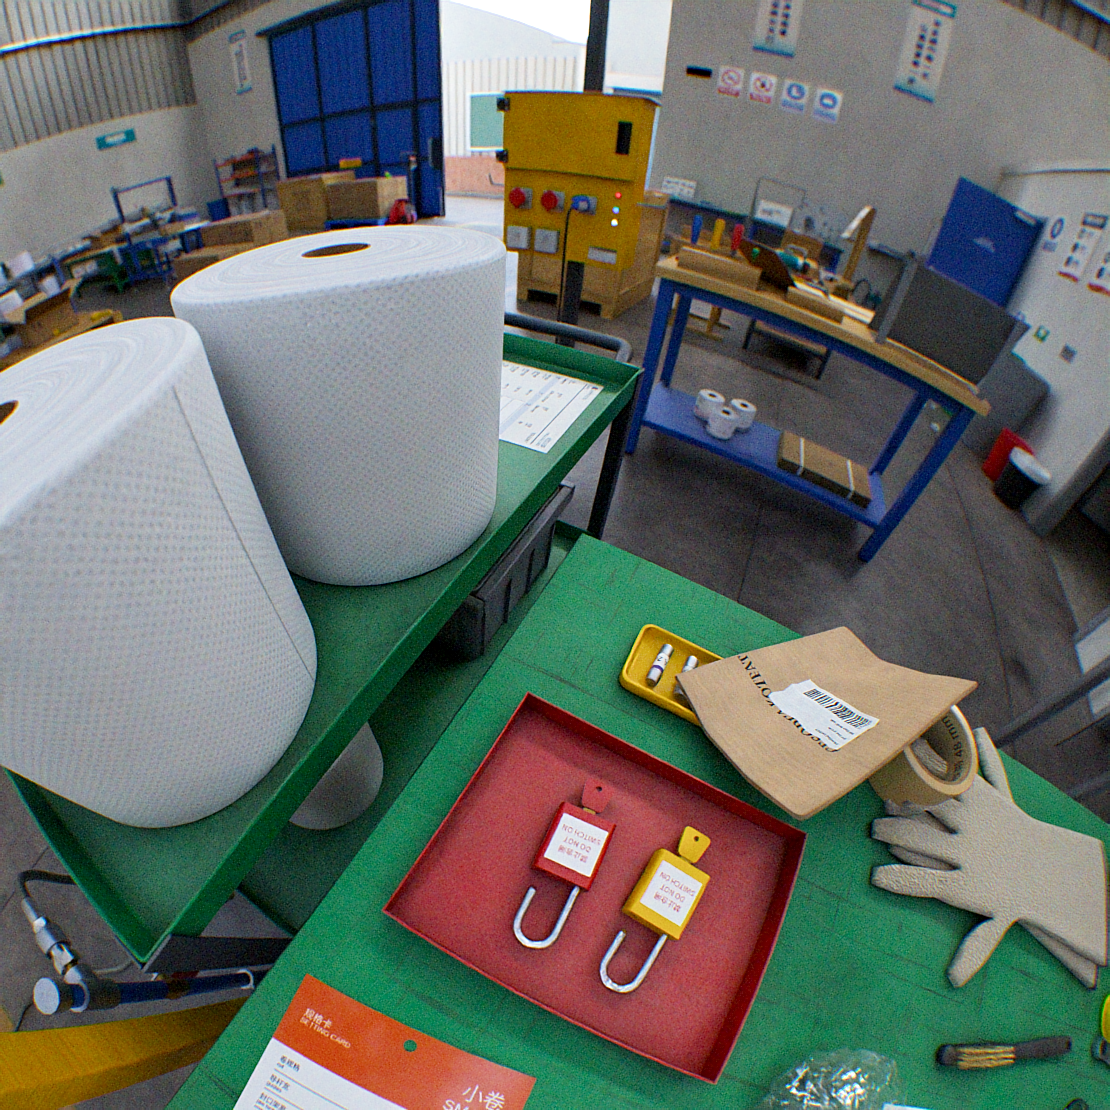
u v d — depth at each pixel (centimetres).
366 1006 22.7
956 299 75.6
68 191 484.6
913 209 286.0
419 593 38.2
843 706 29.0
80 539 12.6
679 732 32.7
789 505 172.9
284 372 22.9
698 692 32.5
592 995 23.0
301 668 30.4
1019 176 154.5
